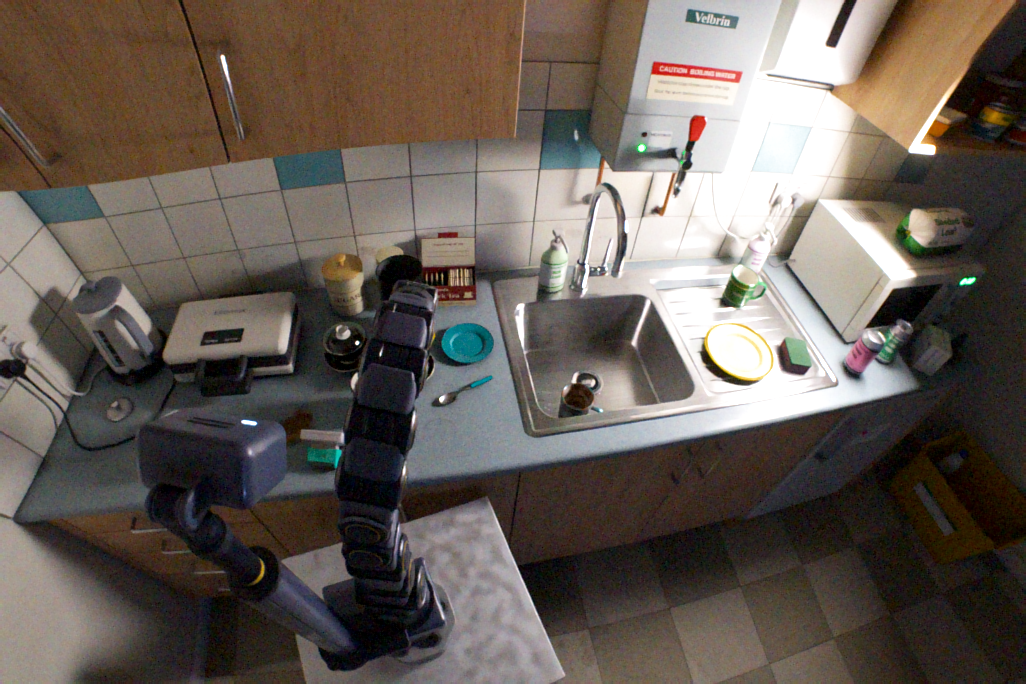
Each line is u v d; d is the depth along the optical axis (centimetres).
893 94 93.9
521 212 125.3
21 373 82.2
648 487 129.6
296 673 140.9
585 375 138.4
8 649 78.4
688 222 138.3
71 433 92.6
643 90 87.5
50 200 91.0
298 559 92.6
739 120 95.6
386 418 44.8
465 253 126.2
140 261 108.5
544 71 98.1
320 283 128.5
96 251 102.8
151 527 97.5
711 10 76.7
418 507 110.7
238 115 59.5
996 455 179.5
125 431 95.6
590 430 107.0
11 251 85.7
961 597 168.1
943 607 165.3
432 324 51.0
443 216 121.4
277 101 62.5
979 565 177.2
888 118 96.4
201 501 29.4
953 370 127.8
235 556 34.4
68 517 84.2
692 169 103.5
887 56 93.4
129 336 97.6
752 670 150.9
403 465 47.2
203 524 30.4
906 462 210.5
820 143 123.7
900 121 93.6
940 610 164.5
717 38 81.0
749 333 128.3
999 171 145.3
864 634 158.4
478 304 129.0
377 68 62.8
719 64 85.2
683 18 77.4
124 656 104.2
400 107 68.0
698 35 80.2
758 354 124.8
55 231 96.3
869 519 190.4
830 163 129.7
